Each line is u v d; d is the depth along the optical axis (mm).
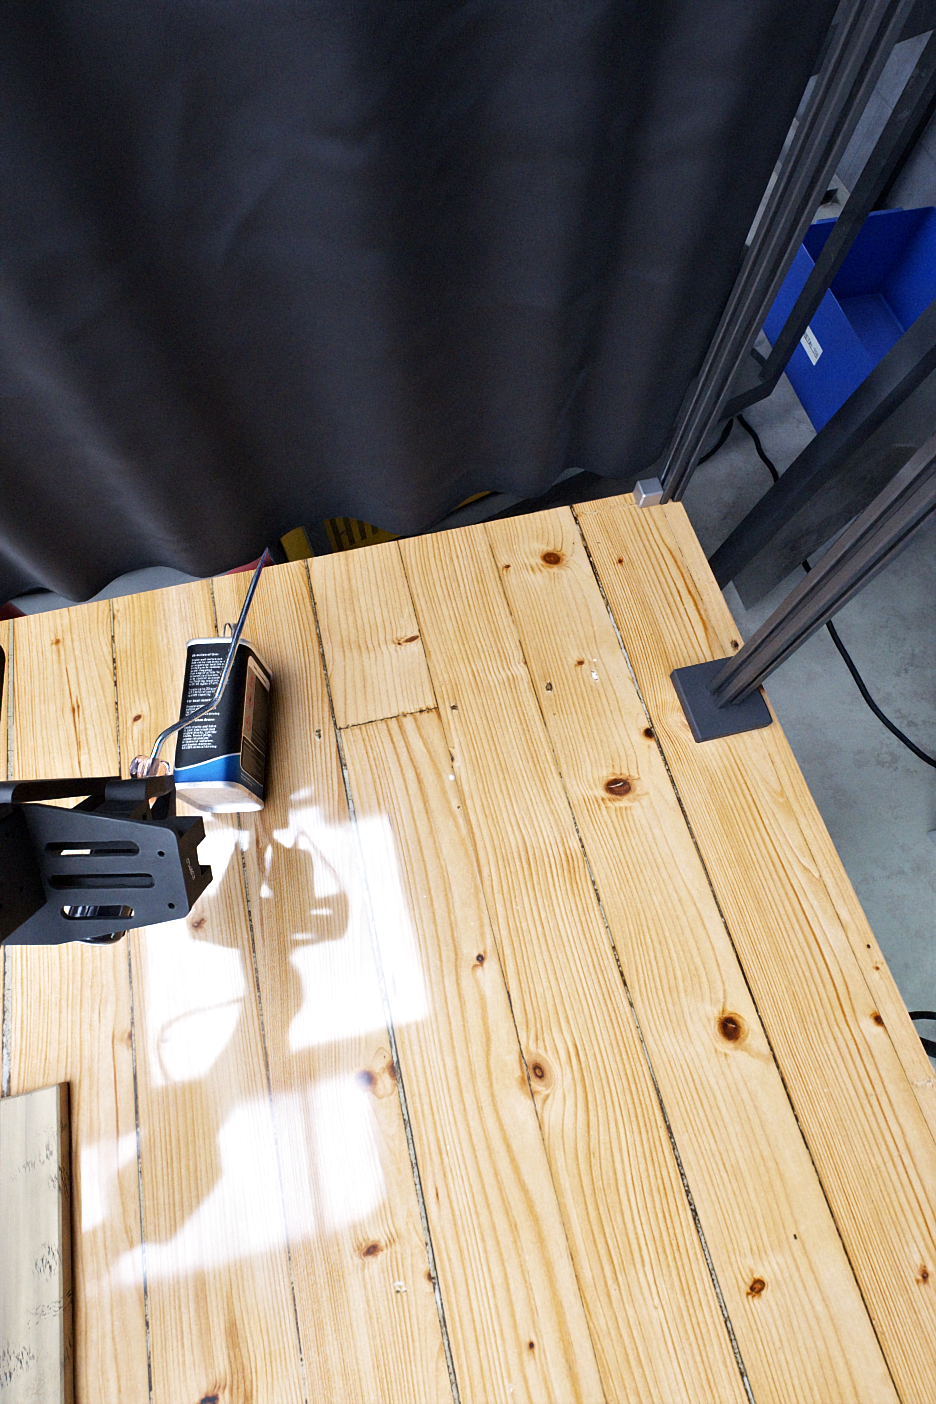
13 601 1158
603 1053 421
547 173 341
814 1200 392
